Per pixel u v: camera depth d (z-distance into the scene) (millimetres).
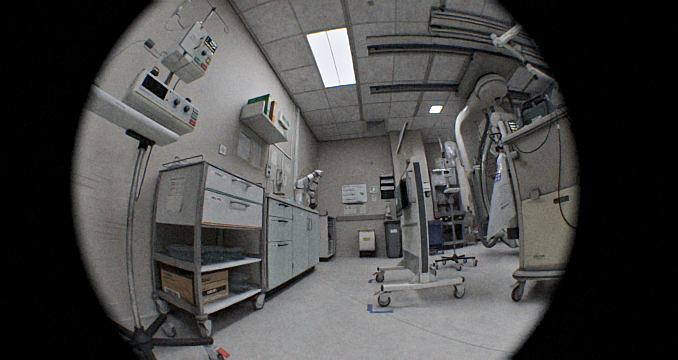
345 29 1986
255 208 1289
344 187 4784
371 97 3395
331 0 1564
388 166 4678
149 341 352
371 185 4664
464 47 1928
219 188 952
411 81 2882
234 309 1119
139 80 374
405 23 1795
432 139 4977
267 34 2000
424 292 1397
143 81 388
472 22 1459
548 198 656
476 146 3207
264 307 1229
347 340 793
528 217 793
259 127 2058
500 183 1012
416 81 2866
